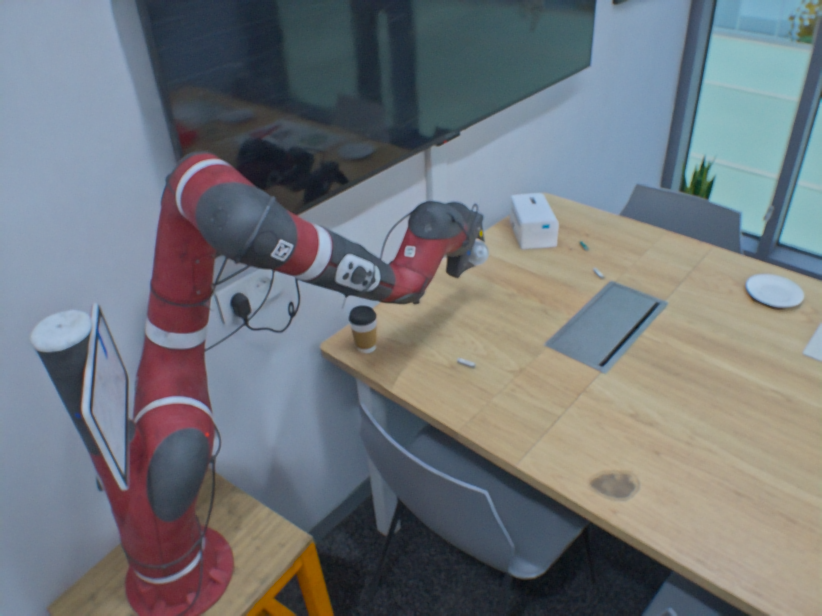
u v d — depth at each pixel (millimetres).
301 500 1808
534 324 1563
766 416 1275
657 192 1980
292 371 1583
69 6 907
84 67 957
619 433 1268
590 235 1882
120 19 971
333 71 1254
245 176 1189
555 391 1375
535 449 1250
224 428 1475
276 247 890
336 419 1794
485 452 1268
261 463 1619
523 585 1785
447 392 1393
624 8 2195
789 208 2863
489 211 2004
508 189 2042
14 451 1093
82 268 1076
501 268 1769
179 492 983
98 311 968
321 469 1827
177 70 1010
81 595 1165
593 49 2132
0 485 1093
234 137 1139
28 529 1167
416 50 1407
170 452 982
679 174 3104
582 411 1323
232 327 1384
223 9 1030
